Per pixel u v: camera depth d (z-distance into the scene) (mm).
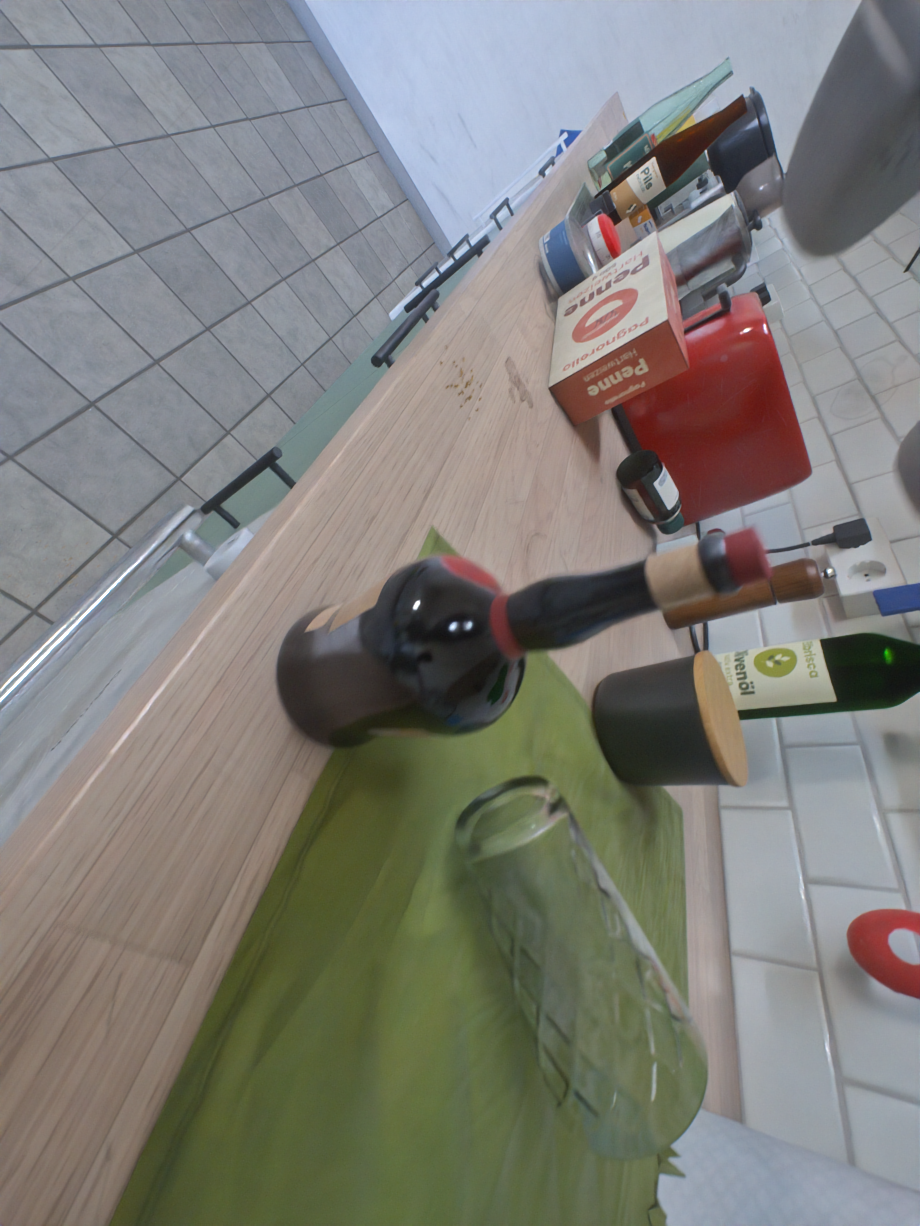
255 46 1692
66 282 1029
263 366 1378
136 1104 129
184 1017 141
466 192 2196
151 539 361
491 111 1978
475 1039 220
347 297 1745
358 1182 167
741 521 875
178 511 382
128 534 1001
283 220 1589
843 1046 415
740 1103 431
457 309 384
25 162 1024
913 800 490
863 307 1061
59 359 982
